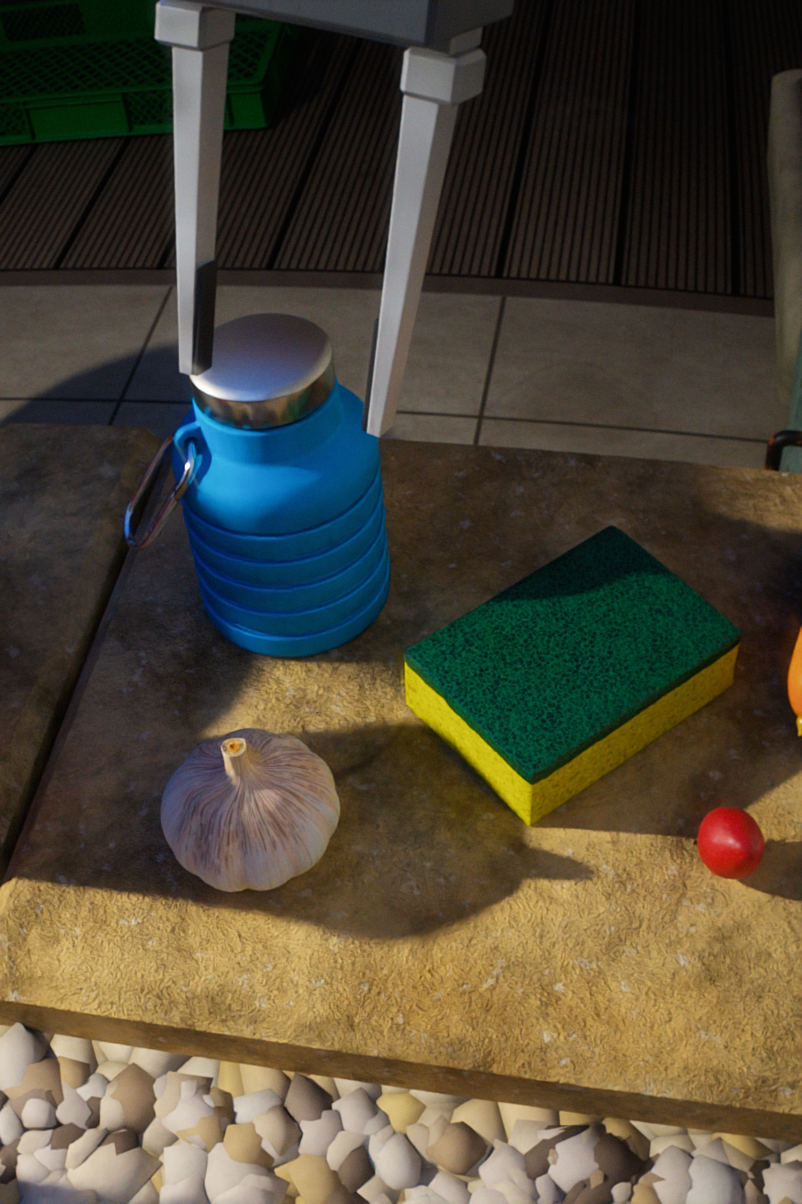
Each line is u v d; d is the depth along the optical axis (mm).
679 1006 462
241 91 2079
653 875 490
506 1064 467
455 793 520
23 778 561
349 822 520
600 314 1777
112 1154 491
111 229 2045
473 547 585
